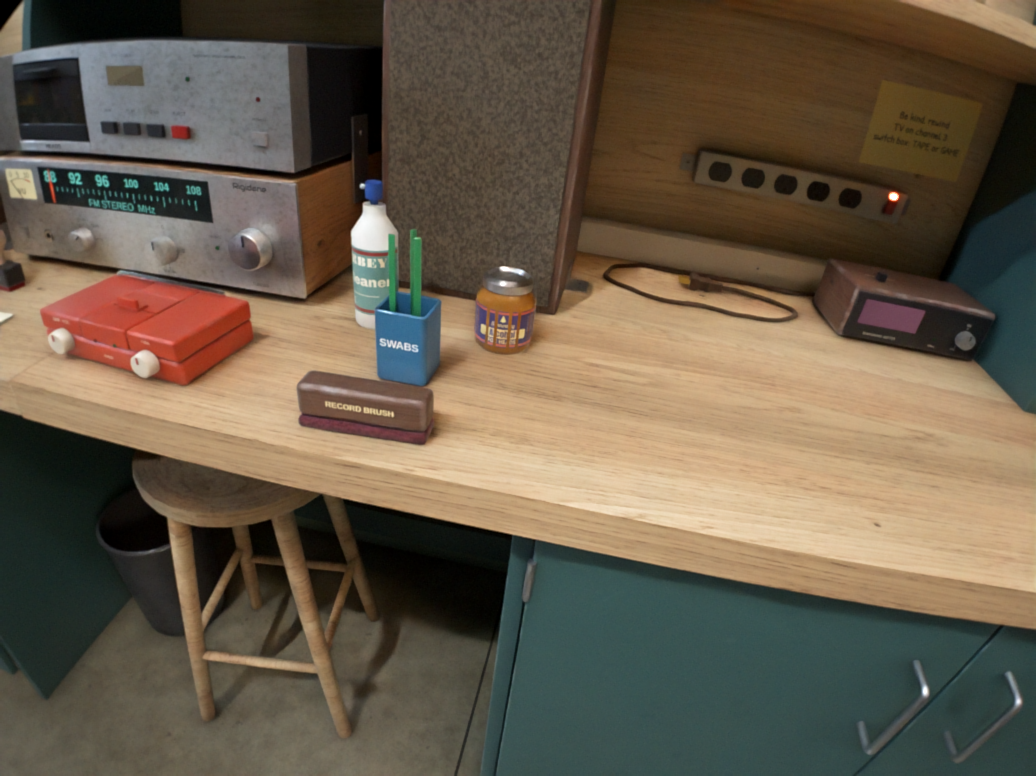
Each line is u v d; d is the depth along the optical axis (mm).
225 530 1459
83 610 1089
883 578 393
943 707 498
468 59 545
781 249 896
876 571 391
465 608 1361
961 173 785
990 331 722
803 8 604
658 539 407
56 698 1002
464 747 1083
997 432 580
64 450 992
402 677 1190
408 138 595
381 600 1349
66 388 442
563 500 408
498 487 411
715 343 675
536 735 628
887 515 438
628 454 465
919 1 432
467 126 580
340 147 618
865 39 719
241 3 817
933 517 442
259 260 567
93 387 449
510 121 571
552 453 454
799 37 735
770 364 645
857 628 455
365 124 655
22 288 586
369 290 569
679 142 839
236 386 477
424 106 575
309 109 538
